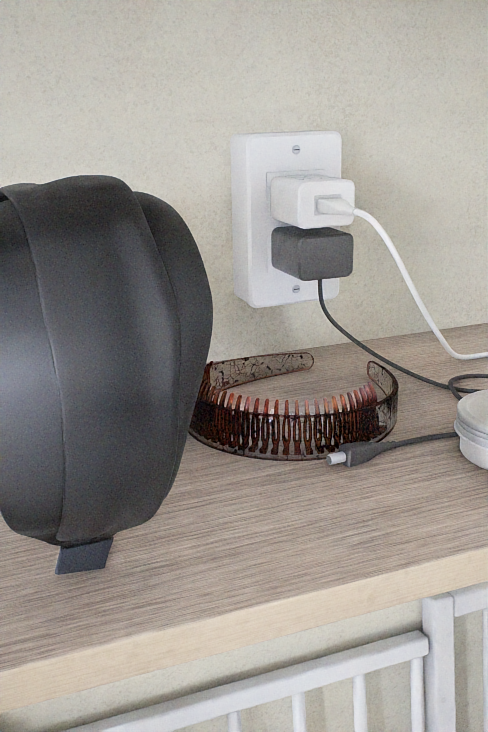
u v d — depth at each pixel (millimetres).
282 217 556
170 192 580
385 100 621
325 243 544
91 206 307
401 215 655
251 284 585
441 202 665
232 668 721
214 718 729
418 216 661
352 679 747
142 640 318
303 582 350
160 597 341
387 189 643
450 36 626
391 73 617
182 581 352
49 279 283
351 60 602
